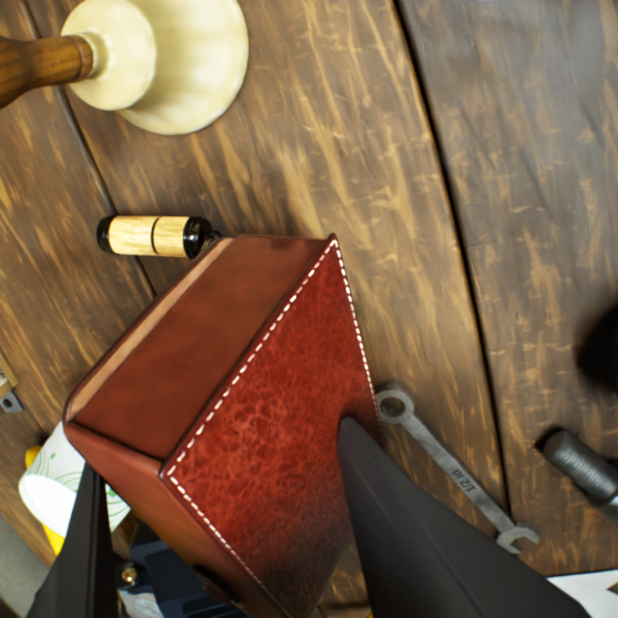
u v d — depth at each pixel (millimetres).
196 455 88
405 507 108
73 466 229
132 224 252
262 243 132
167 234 246
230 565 107
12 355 358
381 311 260
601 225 207
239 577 113
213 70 204
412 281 247
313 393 125
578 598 327
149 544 289
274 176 239
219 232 249
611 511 245
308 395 123
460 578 91
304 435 124
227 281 122
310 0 196
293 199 243
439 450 287
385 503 115
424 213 229
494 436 280
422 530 102
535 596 87
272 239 132
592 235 211
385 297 255
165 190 258
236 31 201
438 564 96
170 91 196
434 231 232
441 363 265
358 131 219
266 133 230
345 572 381
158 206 264
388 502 114
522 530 302
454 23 185
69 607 79
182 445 85
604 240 210
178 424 90
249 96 223
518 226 219
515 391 261
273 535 117
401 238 238
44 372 356
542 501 293
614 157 192
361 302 260
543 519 300
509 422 271
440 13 185
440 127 208
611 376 215
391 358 272
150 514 109
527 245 222
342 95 213
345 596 399
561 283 226
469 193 218
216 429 93
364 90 209
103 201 271
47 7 223
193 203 258
